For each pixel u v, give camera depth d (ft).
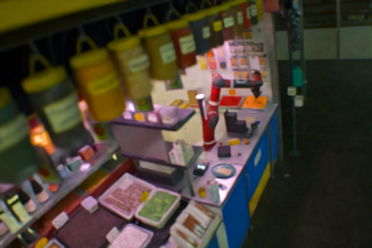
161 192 6.806
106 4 2.697
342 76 18.418
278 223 8.669
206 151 9.015
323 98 16.030
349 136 11.975
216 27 4.683
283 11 8.048
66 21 2.317
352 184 9.314
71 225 5.885
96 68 2.560
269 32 9.128
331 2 25.364
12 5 1.476
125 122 6.595
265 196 9.964
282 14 8.125
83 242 5.475
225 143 8.667
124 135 7.080
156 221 5.975
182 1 6.891
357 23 20.620
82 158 7.252
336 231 7.763
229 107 10.598
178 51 3.915
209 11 4.562
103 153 7.400
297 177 10.454
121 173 7.680
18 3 1.506
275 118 10.739
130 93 3.202
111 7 2.756
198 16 4.177
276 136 11.138
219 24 4.707
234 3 5.414
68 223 5.951
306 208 8.927
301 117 14.600
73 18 2.376
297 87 18.374
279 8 8.118
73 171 6.846
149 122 6.274
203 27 4.307
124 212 6.396
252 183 8.664
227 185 6.839
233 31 5.333
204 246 5.643
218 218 6.267
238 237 7.619
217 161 7.899
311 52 22.982
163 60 3.484
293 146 11.680
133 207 6.586
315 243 7.600
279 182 10.461
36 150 2.148
